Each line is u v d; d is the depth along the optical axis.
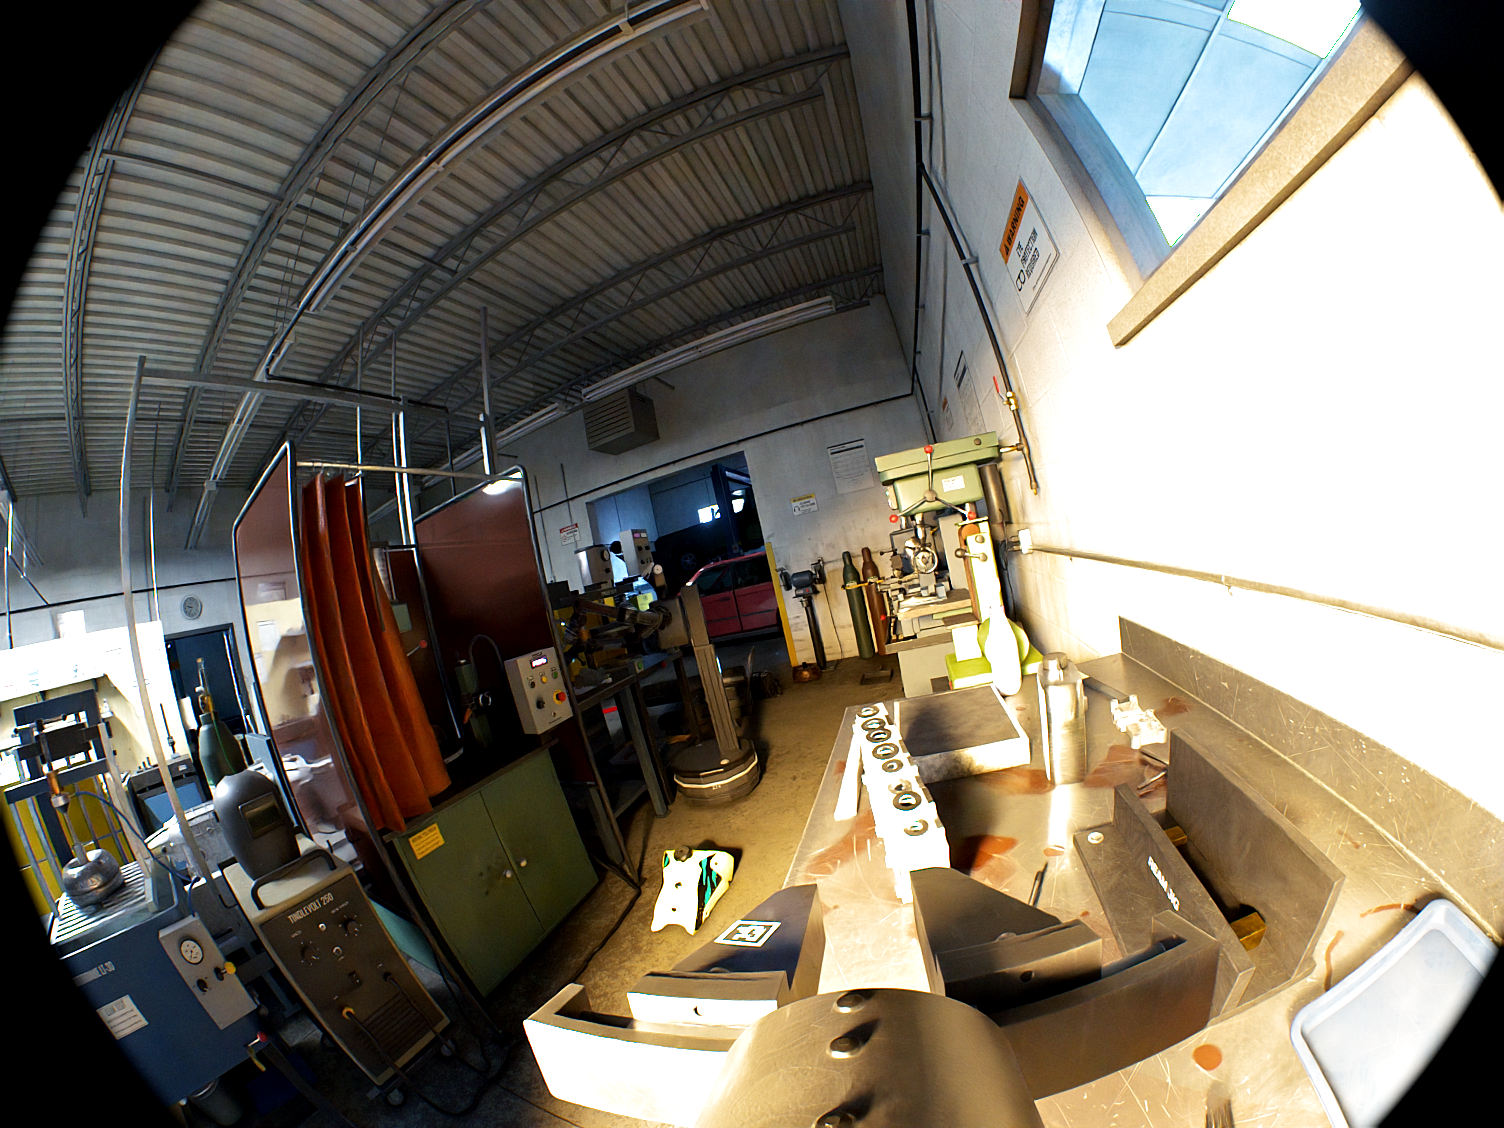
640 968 1.267
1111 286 0.661
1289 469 0.358
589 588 2.645
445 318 3.173
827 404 5.118
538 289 3.288
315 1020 0.573
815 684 4.554
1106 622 1.122
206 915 0.543
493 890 1.257
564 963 1.288
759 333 3.561
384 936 0.750
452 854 1.163
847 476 5.140
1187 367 0.526
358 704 0.882
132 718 1.131
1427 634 0.151
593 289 3.532
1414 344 0.112
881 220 3.152
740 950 0.105
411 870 0.998
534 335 4.021
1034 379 1.268
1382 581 0.220
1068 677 0.594
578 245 2.917
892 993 0.058
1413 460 0.153
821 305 3.356
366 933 0.705
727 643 8.318
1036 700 0.916
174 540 2.678
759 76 1.719
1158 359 0.601
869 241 3.765
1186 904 0.245
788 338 5.152
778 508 5.384
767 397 5.289
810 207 3.065
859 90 1.830
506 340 3.836
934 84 0.937
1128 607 0.964
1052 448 1.287
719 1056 0.059
